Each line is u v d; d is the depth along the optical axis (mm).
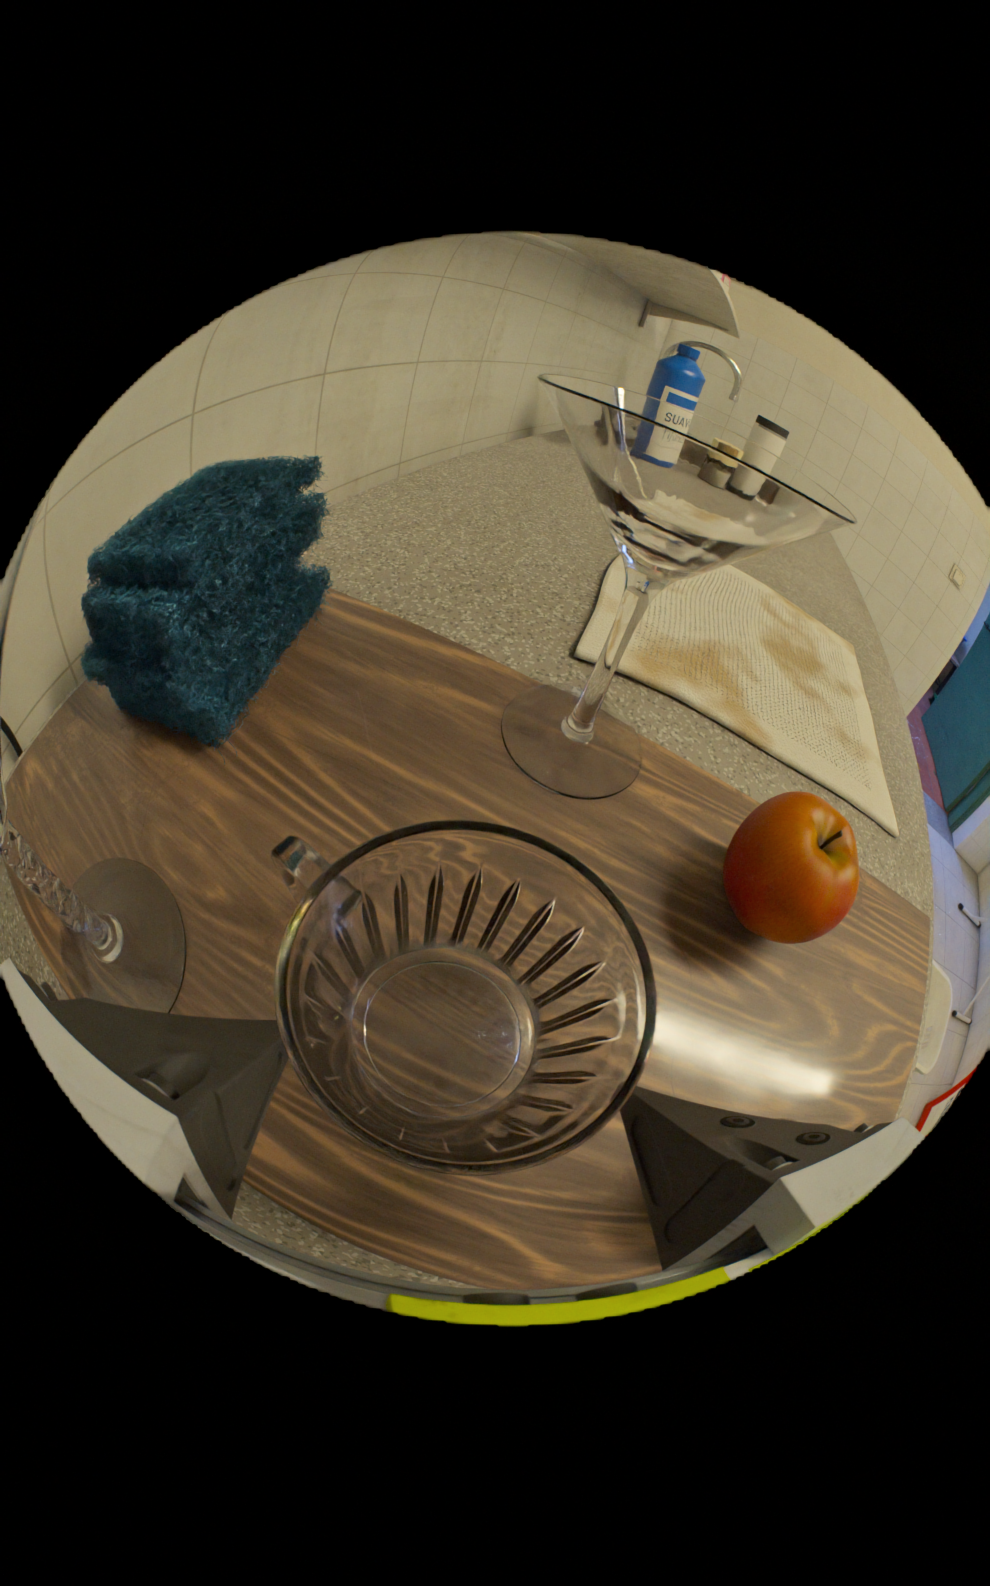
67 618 204
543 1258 105
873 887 245
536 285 382
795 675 359
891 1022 187
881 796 297
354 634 273
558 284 409
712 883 224
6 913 112
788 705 329
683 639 342
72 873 148
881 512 1076
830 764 300
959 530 836
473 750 241
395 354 341
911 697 1479
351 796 212
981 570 857
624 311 648
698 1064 169
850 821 278
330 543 338
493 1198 123
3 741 166
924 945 225
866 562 1258
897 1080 161
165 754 200
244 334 162
